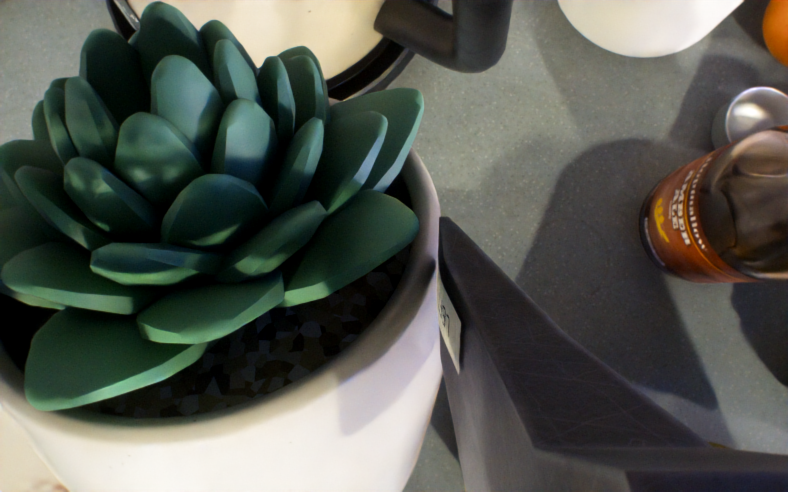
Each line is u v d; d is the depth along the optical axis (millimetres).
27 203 124
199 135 111
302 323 138
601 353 416
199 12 310
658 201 381
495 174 426
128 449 110
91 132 109
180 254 110
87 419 112
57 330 116
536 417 77
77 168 107
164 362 111
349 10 347
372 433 127
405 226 117
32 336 146
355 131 130
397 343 121
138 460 112
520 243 422
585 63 428
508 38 431
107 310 114
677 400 413
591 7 393
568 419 77
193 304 110
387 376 123
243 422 110
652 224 387
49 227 125
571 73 428
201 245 115
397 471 148
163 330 106
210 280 119
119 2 342
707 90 425
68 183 111
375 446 130
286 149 123
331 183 128
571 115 426
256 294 112
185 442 109
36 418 114
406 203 149
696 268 357
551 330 92
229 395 130
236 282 115
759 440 410
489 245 423
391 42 419
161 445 109
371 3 358
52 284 110
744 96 407
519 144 426
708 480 52
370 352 117
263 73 123
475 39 306
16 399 116
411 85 431
